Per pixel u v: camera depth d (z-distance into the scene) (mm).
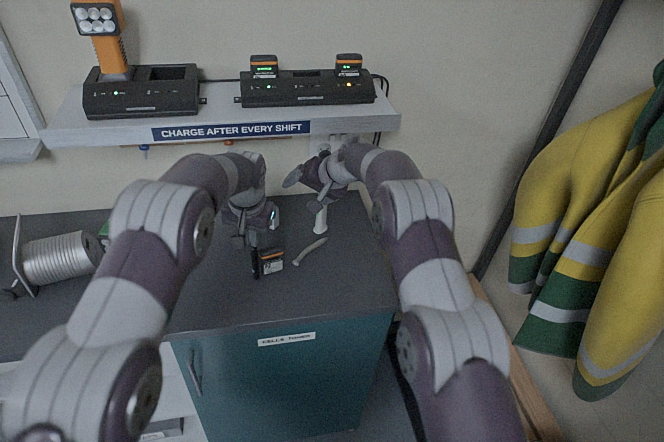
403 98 1049
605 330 736
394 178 515
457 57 999
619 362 791
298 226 1098
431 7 904
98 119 766
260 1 830
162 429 1360
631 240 675
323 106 861
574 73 1027
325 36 904
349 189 1226
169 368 1066
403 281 442
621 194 753
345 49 933
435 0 895
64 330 332
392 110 868
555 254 951
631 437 977
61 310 864
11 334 817
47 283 889
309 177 826
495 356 376
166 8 806
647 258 650
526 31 986
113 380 298
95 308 336
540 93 1119
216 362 974
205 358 953
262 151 1077
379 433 1548
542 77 1085
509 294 1421
